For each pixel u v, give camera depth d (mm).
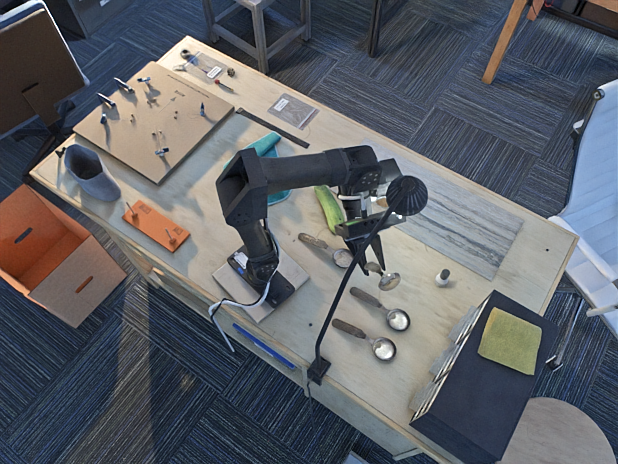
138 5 3055
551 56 2805
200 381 1955
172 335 2046
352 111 2623
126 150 1416
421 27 2932
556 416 1318
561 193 2361
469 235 1289
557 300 2103
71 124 2600
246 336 1796
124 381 1958
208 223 1318
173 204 1348
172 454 1829
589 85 2695
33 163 2374
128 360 1998
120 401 1922
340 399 1528
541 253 1265
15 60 1773
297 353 1148
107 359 2001
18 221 2000
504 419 877
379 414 1081
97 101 2676
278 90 1546
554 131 2544
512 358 921
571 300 2102
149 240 1295
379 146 1432
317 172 869
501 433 866
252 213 878
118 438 1858
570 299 2104
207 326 2063
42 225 2121
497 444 857
